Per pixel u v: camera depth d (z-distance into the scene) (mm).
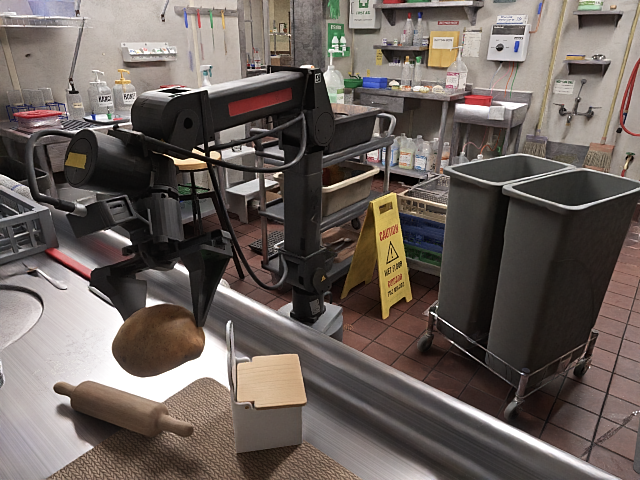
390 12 4253
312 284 794
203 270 464
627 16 3228
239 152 3533
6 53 2377
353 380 629
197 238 488
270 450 563
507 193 1523
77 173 454
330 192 2267
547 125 3780
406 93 3972
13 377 684
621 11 3155
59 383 635
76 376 687
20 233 1141
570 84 3579
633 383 1917
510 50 3668
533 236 1496
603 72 3405
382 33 4431
